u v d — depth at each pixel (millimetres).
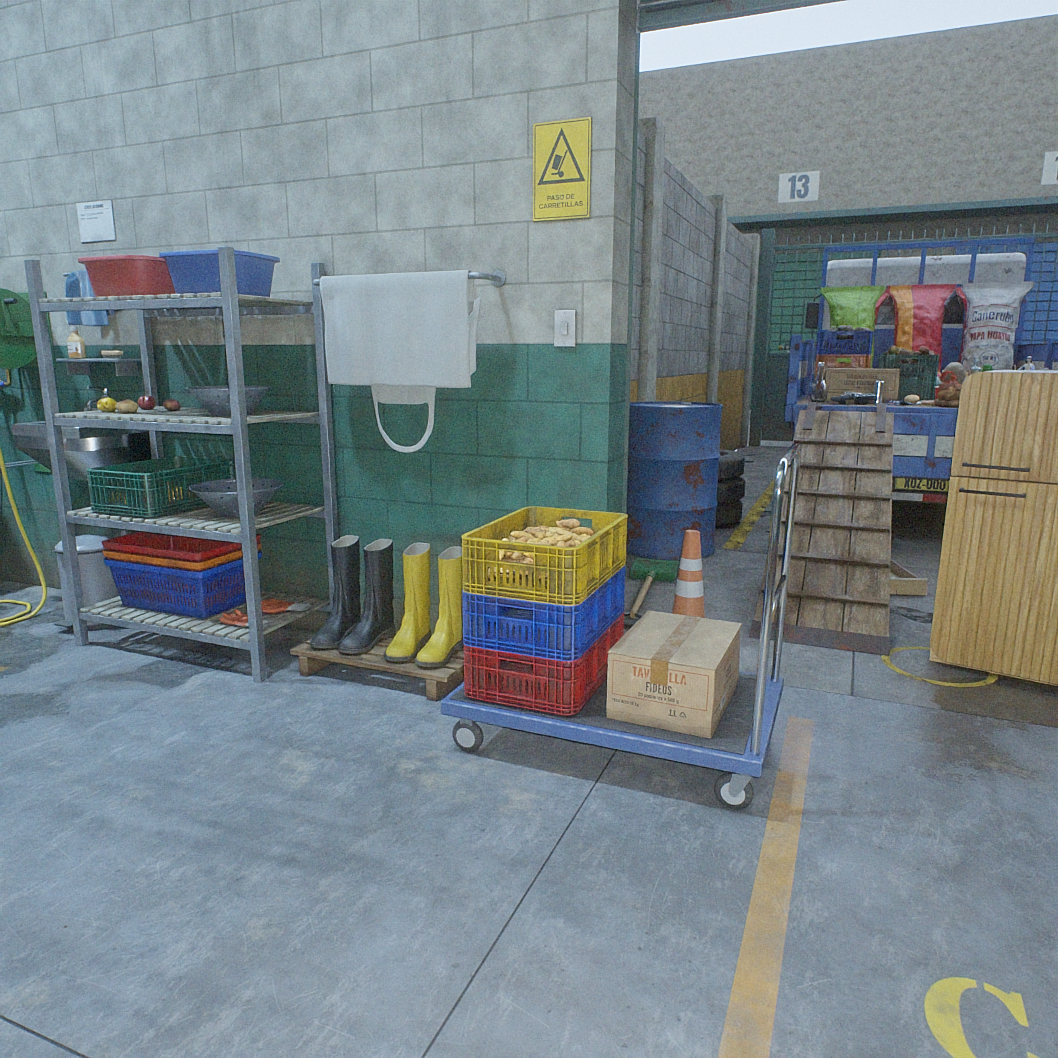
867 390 5098
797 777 2200
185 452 3435
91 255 3414
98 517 3010
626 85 2523
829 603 3383
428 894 1719
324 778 2189
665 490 4447
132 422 2822
